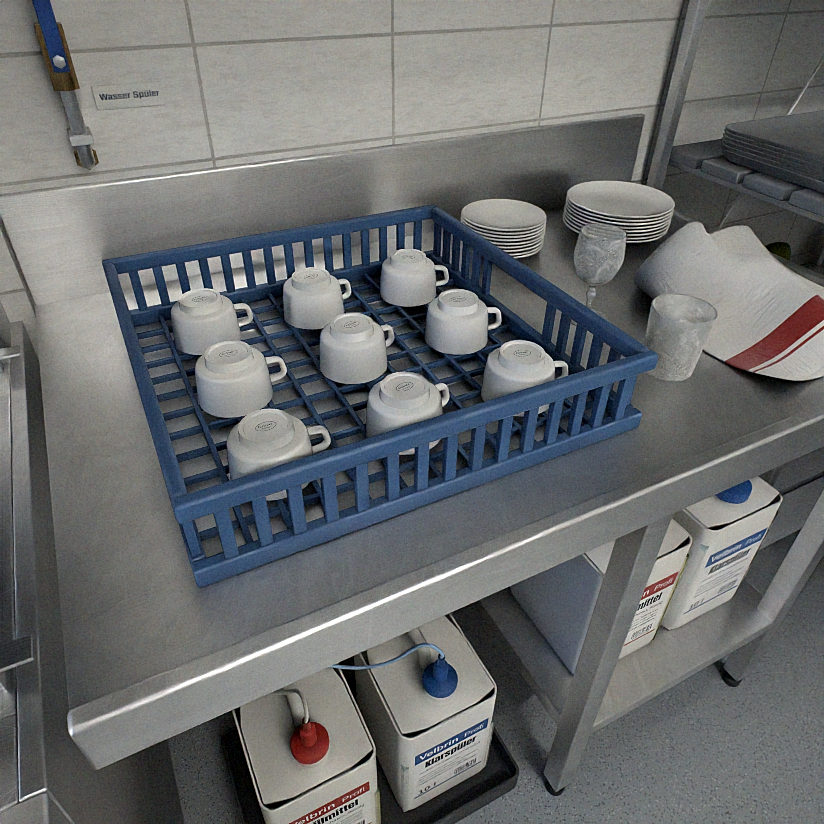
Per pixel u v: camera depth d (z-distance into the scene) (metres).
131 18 0.815
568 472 0.670
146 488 0.641
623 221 1.093
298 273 0.880
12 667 0.490
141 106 0.871
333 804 1.020
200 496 0.495
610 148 1.269
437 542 0.592
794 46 1.369
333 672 1.113
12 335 0.917
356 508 0.593
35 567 0.594
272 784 0.966
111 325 0.895
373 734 1.237
